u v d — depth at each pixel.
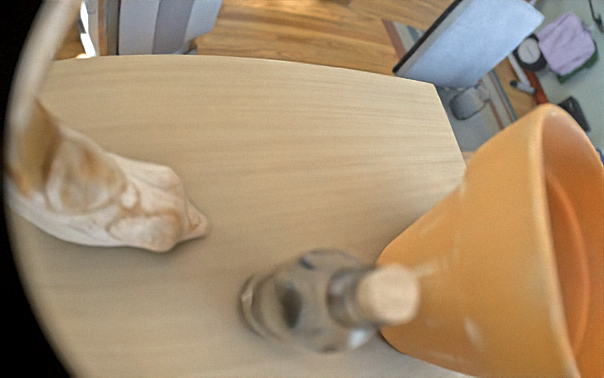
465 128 1.061
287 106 0.211
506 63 2.925
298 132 0.208
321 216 0.193
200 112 0.176
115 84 0.148
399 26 2.019
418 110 0.285
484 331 0.090
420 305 0.134
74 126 0.125
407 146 0.258
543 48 2.466
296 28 1.503
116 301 0.111
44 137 0.068
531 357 0.075
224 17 1.292
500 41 0.903
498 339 0.085
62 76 0.126
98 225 0.091
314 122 0.218
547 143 0.156
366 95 0.256
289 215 0.183
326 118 0.225
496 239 0.092
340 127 0.229
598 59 2.223
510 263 0.085
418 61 0.844
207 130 0.174
